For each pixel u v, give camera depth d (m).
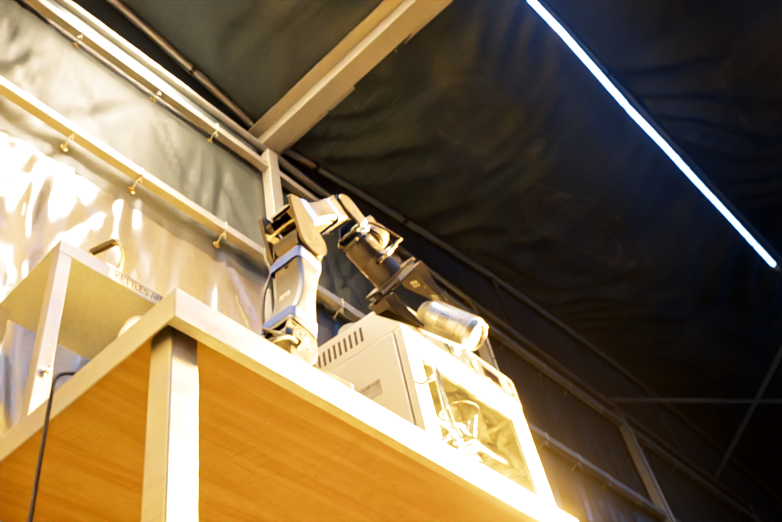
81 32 2.384
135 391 0.935
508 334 3.614
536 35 2.748
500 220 3.427
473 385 1.746
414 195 3.287
